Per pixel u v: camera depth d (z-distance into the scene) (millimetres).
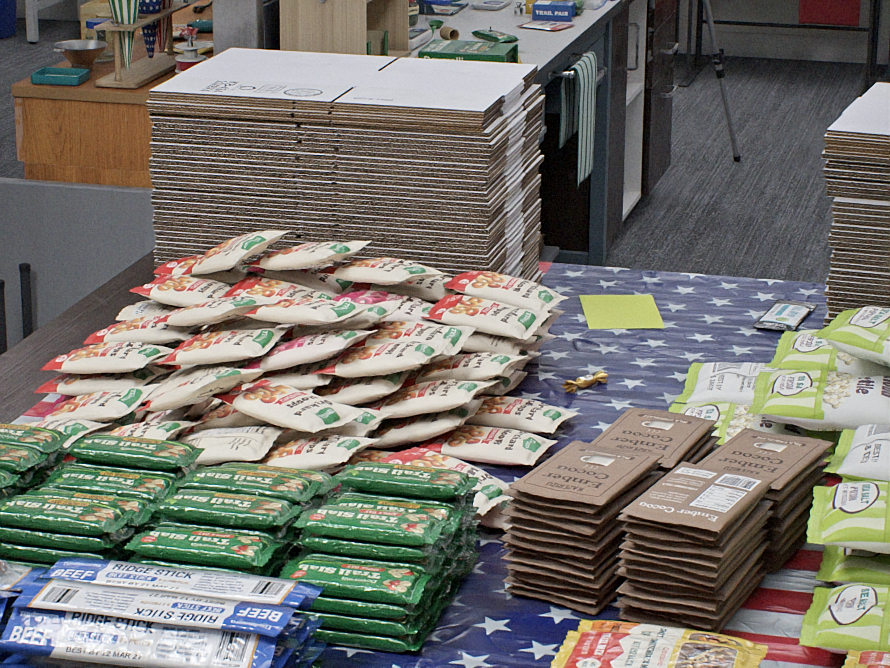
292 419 2426
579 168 5423
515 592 2239
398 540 2147
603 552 2219
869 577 2217
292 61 3218
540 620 2193
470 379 2657
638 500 2178
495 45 4947
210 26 5709
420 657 2114
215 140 3029
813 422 2512
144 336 2757
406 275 2822
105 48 5223
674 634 2022
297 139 3000
